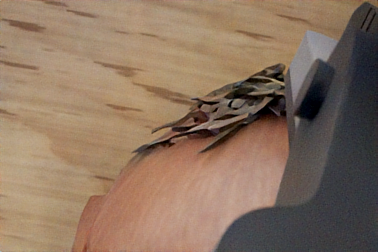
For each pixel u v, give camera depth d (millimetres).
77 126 165
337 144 57
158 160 116
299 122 73
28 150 165
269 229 51
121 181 122
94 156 166
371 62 62
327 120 61
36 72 163
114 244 112
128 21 161
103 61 162
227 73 163
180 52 162
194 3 160
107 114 164
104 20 161
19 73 163
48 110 164
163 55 162
